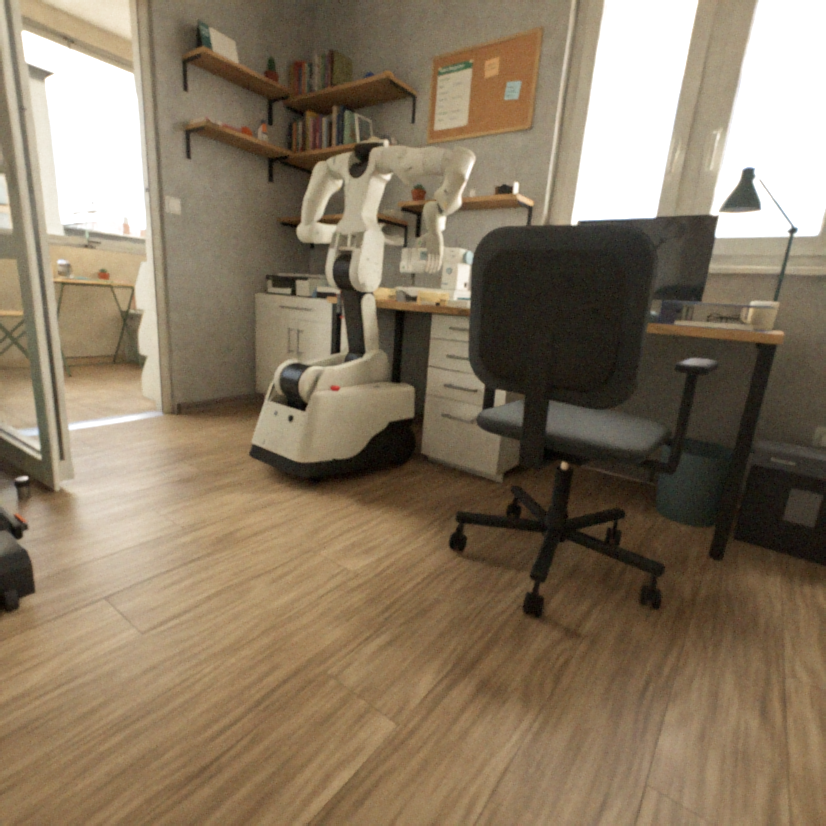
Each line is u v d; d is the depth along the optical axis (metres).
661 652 1.130
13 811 0.711
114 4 3.422
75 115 3.804
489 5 2.375
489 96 2.429
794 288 1.846
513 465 2.171
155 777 0.768
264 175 2.977
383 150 1.908
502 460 2.058
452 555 1.482
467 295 2.407
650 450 1.195
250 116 2.832
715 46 1.945
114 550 1.382
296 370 1.928
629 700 0.985
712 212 2.030
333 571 1.352
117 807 0.723
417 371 2.970
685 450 1.976
